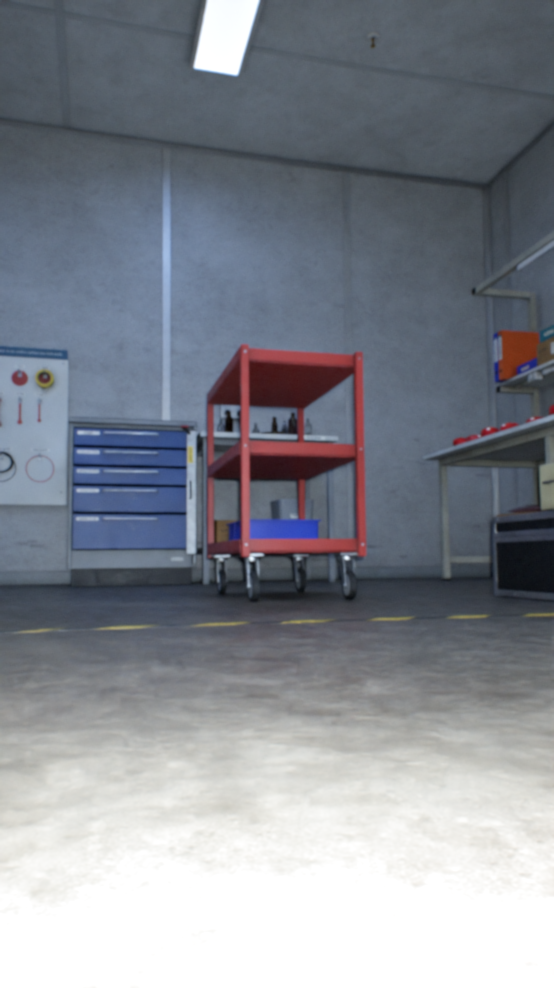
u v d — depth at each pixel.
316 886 0.321
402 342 5.433
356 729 0.610
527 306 5.018
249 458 2.581
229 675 0.900
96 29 4.047
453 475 5.444
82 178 4.945
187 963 0.262
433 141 5.126
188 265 5.075
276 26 4.028
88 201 4.941
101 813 0.415
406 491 5.339
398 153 5.268
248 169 5.246
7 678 0.901
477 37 4.134
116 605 2.351
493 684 0.823
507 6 3.915
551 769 0.494
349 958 0.264
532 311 4.981
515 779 0.472
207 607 2.200
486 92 4.609
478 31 4.089
